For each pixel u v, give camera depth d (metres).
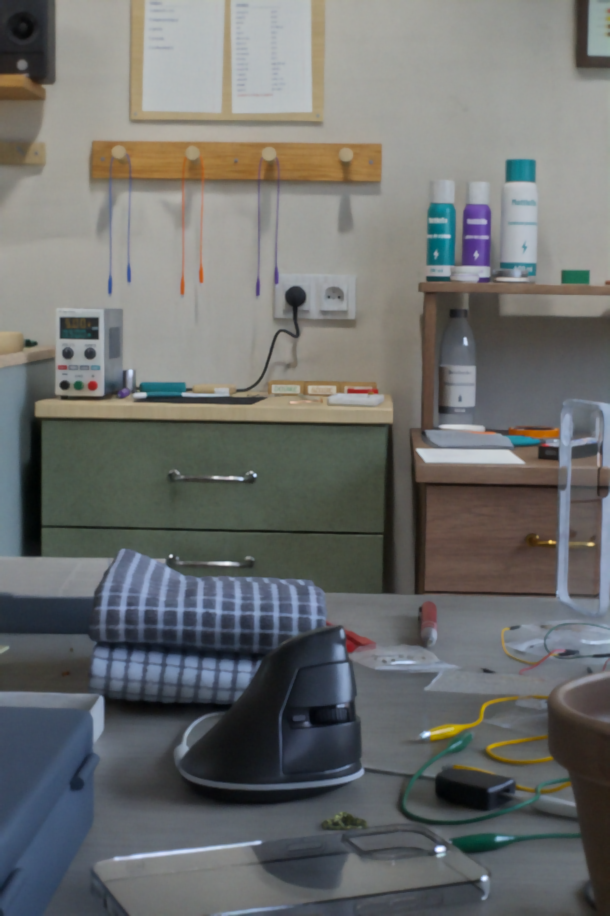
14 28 3.000
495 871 0.758
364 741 0.976
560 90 3.111
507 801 0.860
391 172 3.139
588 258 3.138
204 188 3.157
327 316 3.160
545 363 3.160
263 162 3.130
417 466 2.487
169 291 3.178
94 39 3.139
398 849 0.786
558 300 3.148
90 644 1.231
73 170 3.165
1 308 3.196
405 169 3.137
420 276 3.155
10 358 2.753
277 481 2.809
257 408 2.793
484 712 1.049
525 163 3.001
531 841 0.800
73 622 1.266
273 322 3.175
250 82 3.126
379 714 1.040
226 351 3.185
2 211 3.178
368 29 3.115
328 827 0.814
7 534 2.771
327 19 3.117
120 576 1.057
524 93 3.114
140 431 2.811
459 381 3.038
